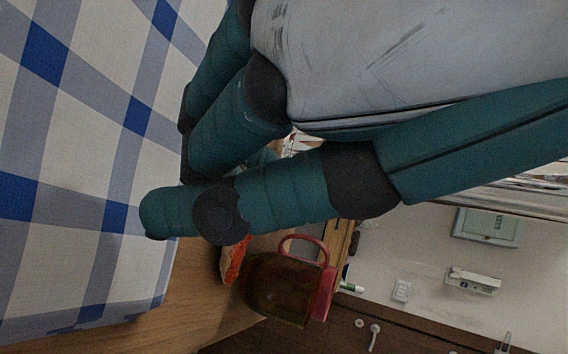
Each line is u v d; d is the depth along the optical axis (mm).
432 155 57
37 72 107
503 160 54
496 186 306
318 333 1963
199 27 172
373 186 66
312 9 53
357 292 1840
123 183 151
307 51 55
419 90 51
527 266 1615
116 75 136
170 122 169
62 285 129
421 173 60
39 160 112
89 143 131
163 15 151
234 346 2166
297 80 58
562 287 1548
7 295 109
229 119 74
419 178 61
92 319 148
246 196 79
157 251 177
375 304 1852
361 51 51
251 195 79
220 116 78
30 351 145
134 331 214
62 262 126
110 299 154
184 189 91
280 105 63
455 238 1760
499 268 1659
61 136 119
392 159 61
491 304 1647
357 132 64
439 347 1704
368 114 58
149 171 164
